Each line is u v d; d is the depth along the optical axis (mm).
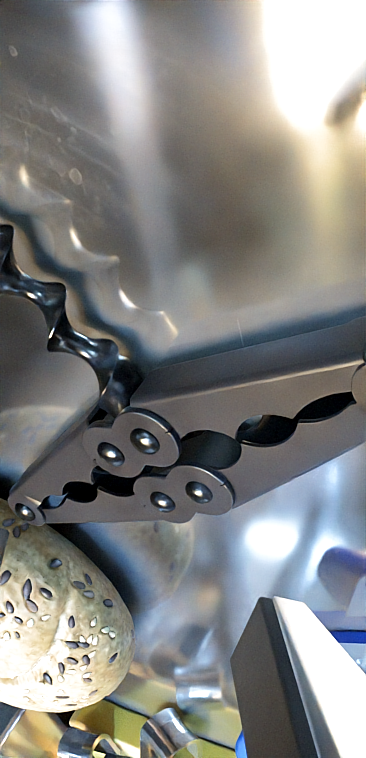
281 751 66
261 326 141
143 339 160
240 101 111
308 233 121
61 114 130
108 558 240
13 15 119
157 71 114
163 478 162
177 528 205
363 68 97
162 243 139
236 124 114
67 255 154
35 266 162
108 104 123
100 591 222
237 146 117
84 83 123
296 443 135
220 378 136
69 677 221
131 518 183
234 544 197
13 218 155
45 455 189
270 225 124
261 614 85
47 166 140
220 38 105
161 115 120
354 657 188
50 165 140
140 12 108
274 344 135
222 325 146
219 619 231
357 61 97
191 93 114
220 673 262
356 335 120
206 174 124
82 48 118
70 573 218
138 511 179
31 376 191
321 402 141
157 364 163
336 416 125
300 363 123
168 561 221
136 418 151
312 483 164
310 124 108
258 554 194
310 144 110
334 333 125
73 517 199
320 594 193
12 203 152
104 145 130
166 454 155
